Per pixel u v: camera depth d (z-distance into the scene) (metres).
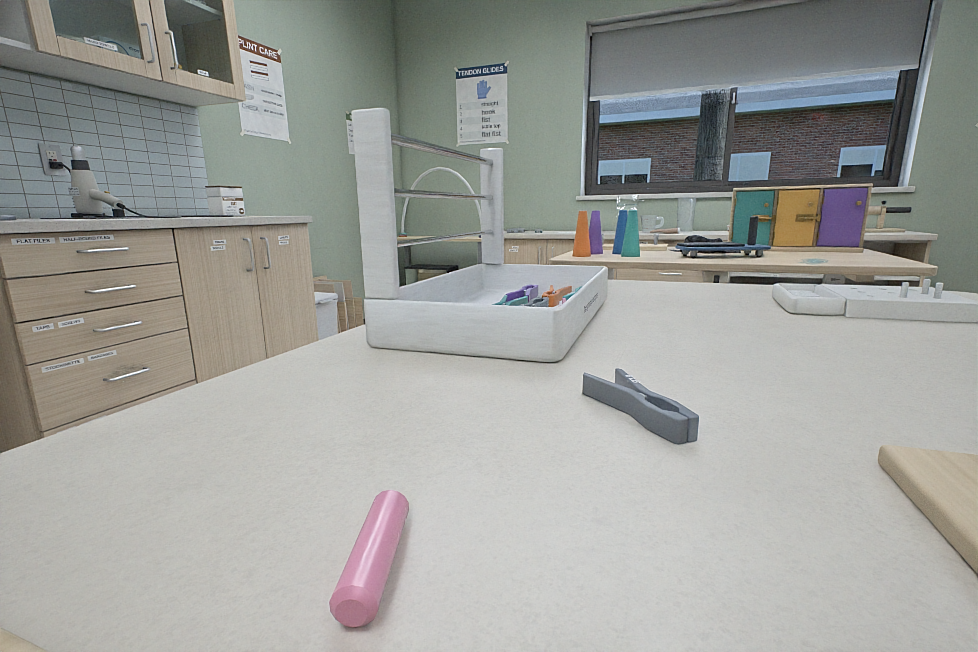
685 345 0.500
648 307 0.691
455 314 0.463
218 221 1.981
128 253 1.704
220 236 2.023
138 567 0.199
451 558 0.200
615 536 0.212
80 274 1.578
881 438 0.298
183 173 2.520
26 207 1.954
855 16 3.163
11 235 1.418
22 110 1.926
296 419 0.335
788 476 0.257
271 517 0.228
